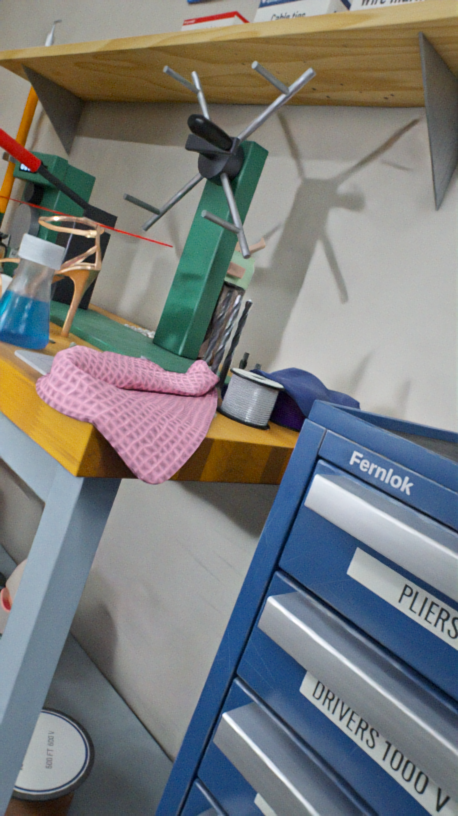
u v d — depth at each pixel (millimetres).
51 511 512
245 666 464
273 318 1130
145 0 1580
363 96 1010
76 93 1663
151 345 967
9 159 1837
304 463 452
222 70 1120
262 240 1035
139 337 1022
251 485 1110
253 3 1291
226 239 933
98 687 1222
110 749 1079
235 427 610
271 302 1139
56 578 506
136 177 1499
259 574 467
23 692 526
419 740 335
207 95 1288
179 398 622
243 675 464
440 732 331
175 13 1481
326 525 432
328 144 1099
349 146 1066
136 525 1316
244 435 587
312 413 453
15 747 542
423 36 766
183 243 1340
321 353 1044
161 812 502
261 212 1190
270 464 603
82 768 856
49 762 847
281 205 1156
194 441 503
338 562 422
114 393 478
